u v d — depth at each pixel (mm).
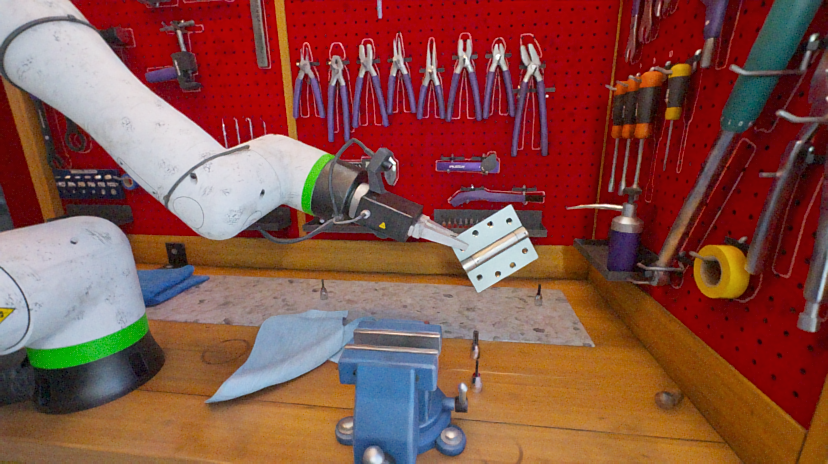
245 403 493
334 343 591
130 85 424
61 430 451
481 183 876
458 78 801
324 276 948
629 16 705
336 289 856
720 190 443
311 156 535
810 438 318
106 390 495
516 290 836
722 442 421
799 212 337
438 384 526
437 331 398
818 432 311
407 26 806
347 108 851
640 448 413
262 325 670
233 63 880
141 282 831
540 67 790
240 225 451
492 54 796
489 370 556
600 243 785
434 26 799
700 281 434
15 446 442
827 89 293
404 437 329
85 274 454
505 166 858
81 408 482
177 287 841
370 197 525
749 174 398
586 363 570
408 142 874
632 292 659
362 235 954
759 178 384
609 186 714
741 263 386
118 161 422
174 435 441
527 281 897
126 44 904
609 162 788
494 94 819
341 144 897
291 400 497
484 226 555
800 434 327
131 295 523
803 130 314
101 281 476
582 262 890
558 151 833
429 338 389
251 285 886
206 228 430
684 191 515
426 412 414
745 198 403
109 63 421
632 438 427
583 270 895
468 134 850
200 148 430
